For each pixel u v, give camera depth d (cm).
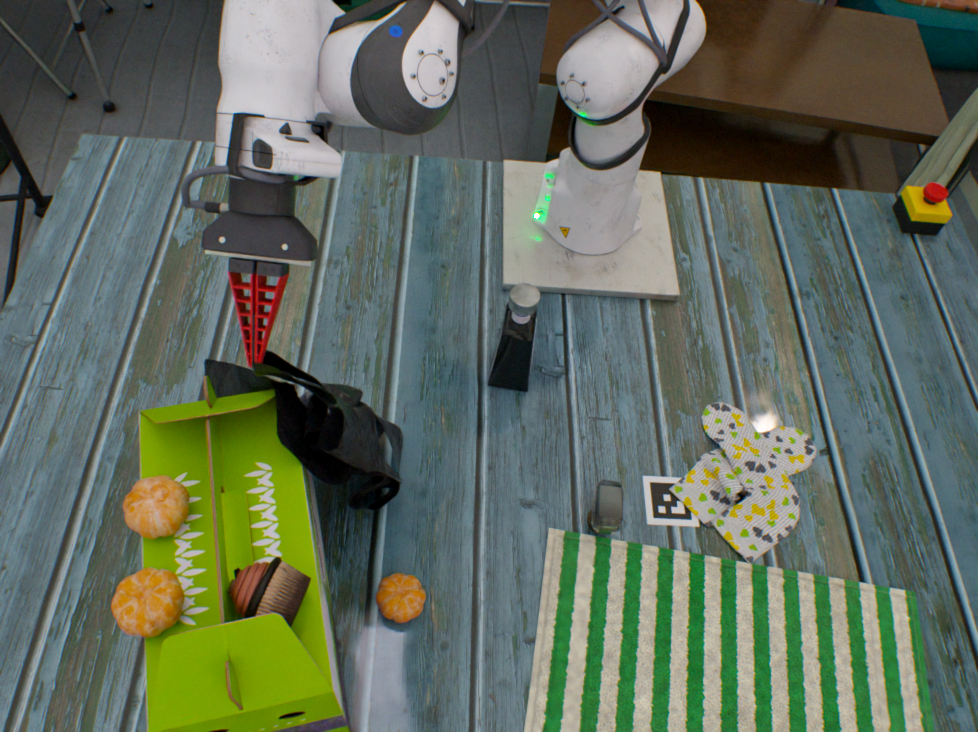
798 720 93.2
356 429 80.4
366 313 121.8
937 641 100.3
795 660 97.2
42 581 95.4
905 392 121.9
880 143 260.8
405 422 111.8
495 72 290.8
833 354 124.9
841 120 220.9
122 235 126.5
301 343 117.8
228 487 77.7
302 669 66.9
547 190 136.2
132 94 268.7
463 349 119.6
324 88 72.6
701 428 115.3
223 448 80.0
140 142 138.6
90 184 132.1
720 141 254.3
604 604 99.3
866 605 101.8
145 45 283.9
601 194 120.7
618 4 104.3
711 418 115.8
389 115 68.6
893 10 303.5
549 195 131.4
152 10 296.0
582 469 110.0
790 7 251.3
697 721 92.3
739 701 93.9
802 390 120.5
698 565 103.1
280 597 66.6
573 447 111.8
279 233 72.7
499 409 114.3
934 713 95.2
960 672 98.2
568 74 99.8
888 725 93.6
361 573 99.4
